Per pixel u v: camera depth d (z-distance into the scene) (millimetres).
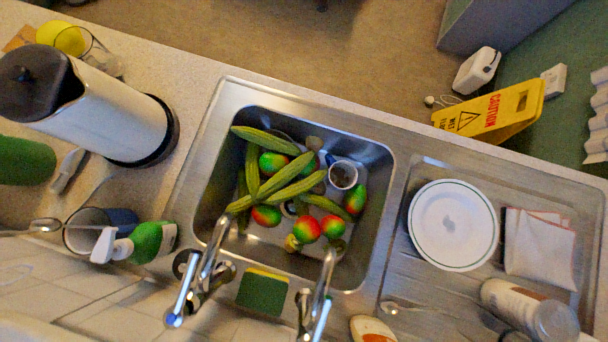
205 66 545
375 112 529
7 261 376
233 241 554
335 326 450
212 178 514
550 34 1159
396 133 518
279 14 1612
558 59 1070
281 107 526
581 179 506
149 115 435
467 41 1452
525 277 458
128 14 1603
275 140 565
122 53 549
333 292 460
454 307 463
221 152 519
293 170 559
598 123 751
